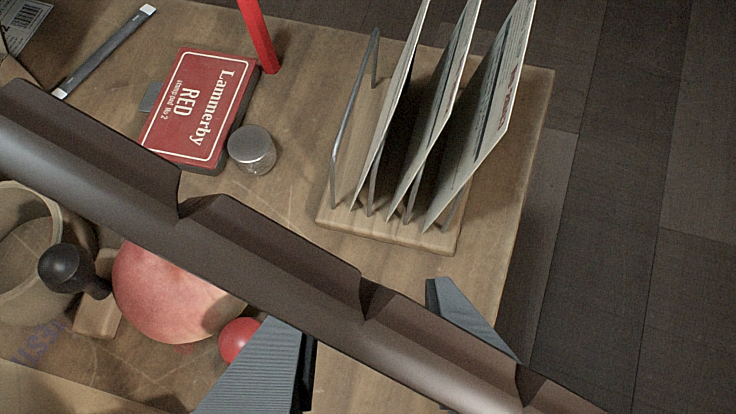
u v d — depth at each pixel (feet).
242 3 1.368
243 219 0.169
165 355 1.321
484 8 5.172
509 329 4.052
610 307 4.044
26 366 1.343
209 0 5.531
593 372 3.888
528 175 1.408
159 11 1.733
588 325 4.011
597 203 4.352
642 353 3.904
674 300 4.019
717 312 3.960
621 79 4.749
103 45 1.673
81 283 1.185
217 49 1.655
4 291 1.423
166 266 1.146
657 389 3.807
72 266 1.163
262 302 0.166
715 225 4.198
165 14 1.726
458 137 1.284
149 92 1.552
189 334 1.176
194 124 1.495
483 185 1.408
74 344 1.352
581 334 3.992
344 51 1.608
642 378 3.843
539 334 4.019
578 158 4.511
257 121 1.545
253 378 0.362
